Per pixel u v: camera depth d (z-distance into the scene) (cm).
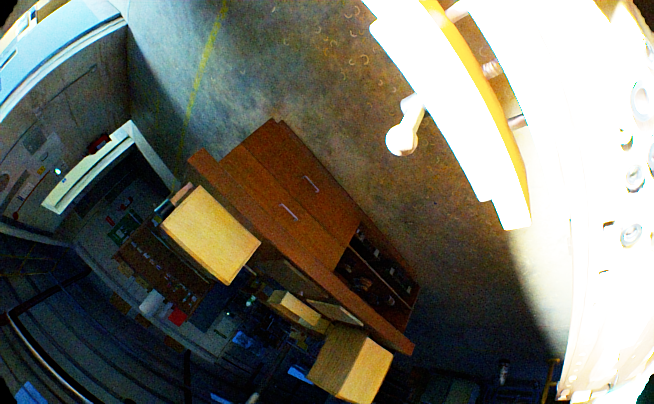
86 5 117.9
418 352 425.7
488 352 273.2
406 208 161.0
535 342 195.9
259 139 138.1
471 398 371.8
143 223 391.5
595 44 8.5
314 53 112.4
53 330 307.9
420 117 30.5
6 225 125.4
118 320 653.2
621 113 9.9
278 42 116.2
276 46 118.6
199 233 112.9
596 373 29.1
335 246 155.5
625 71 7.3
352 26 93.5
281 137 147.8
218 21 120.0
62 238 345.4
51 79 110.2
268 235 122.6
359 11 86.5
